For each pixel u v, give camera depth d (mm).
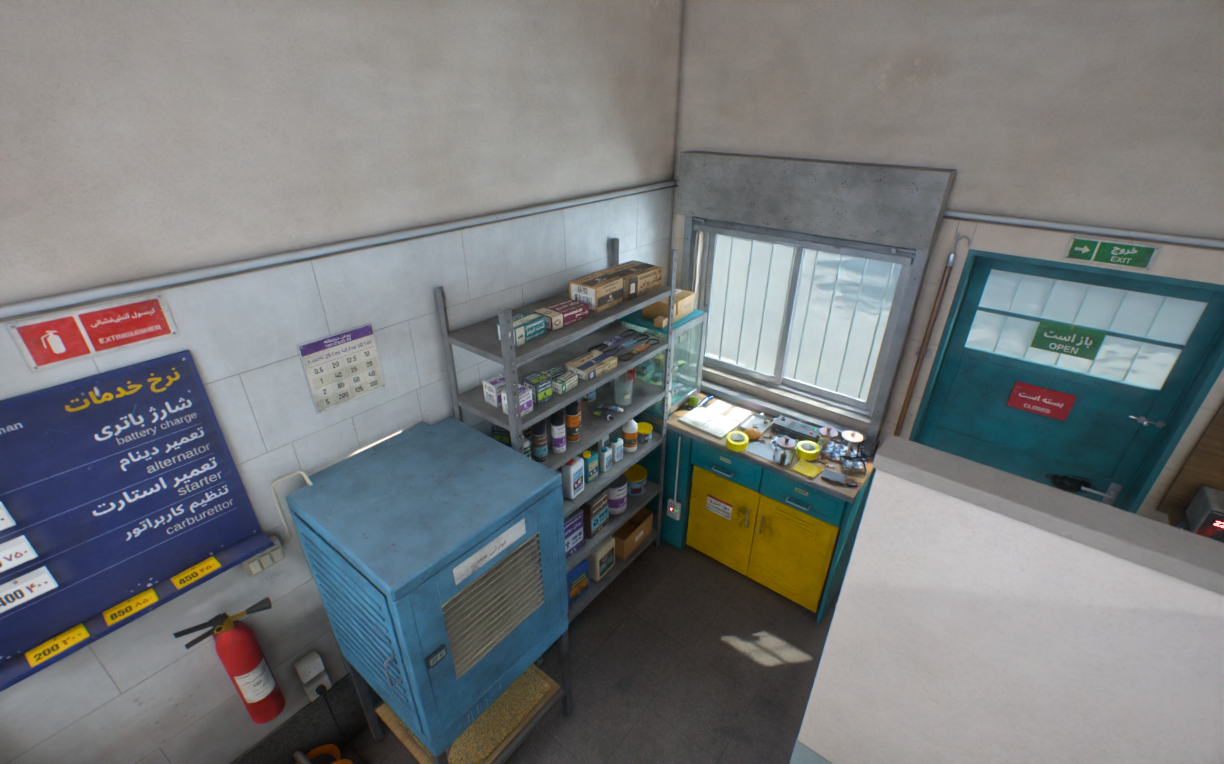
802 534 3004
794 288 3113
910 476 927
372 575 1567
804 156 2763
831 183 2562
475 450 2111
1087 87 2050
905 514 965
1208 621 747
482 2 1979
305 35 1583
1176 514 2284
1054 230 2249
